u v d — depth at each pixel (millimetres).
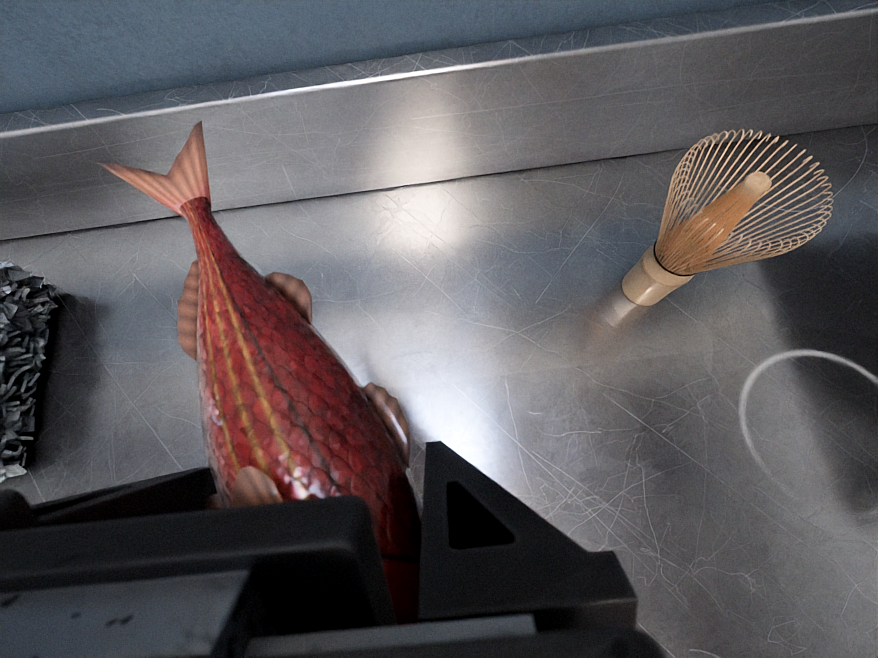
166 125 223
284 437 88
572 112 245
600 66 217
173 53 207
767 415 228
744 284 254
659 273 217
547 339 251
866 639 192
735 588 203
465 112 237
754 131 278
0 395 238
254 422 91
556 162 288
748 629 197
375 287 271
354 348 258
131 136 228
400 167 275
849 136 283
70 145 229
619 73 222
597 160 292
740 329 245
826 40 216
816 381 232
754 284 253
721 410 230
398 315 263
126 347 270
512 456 230
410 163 273
